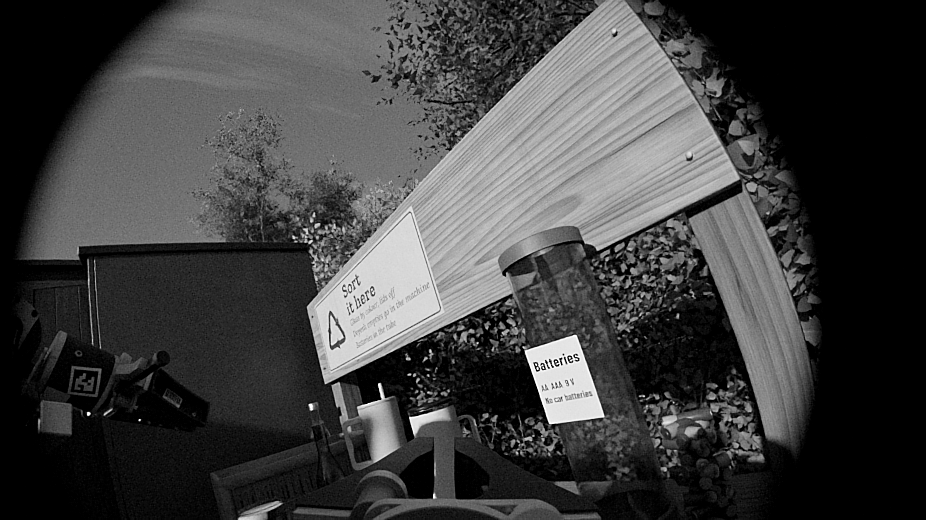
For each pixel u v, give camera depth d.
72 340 0.262
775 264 0.316
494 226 0.579
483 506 0.079
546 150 0.489
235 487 0.685
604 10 0.388
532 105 0.495
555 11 3.216
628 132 0.399
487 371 1.651
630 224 0.415
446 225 0.667
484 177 0.583
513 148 0.532
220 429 1.103
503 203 0.560
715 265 0.364
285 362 1.293
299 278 1.429
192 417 0.336
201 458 1.045
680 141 0.356
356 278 0.963
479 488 0.142
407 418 1.649
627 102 0.394
